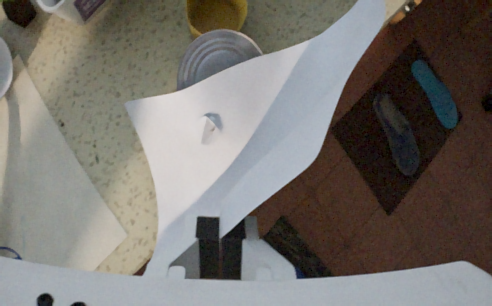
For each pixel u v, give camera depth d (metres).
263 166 0.150
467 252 1.238
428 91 1.240
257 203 0.125
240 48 0.296
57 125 0.367
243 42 0.296
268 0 0.409
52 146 0.364
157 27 0.390
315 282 0.108
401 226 1.207
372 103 1.220
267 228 1.148
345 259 1.172
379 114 1.201
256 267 0.134
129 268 0.366
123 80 0.381
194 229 0.143
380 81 1.232
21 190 0.355
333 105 0.126
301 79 0.294
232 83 0.285
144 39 0.387
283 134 0.292
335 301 0.100
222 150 0.297
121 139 0.376
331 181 1.186
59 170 0.363
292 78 0.296
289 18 0.410
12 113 0.360
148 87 0.384
